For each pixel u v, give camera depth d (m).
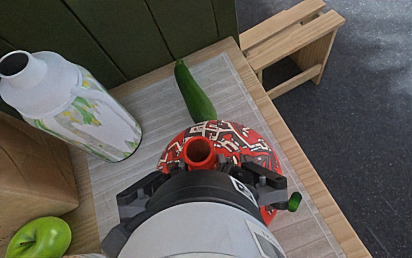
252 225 0.105
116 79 0.622
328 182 1.197
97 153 0.484
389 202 1.121
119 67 0.597
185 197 0.124
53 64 0.361
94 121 0.411
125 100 0.610
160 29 0.550
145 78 0.628
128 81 0.635
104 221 0.498
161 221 0.104
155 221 0.106
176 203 0.122
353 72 1.398
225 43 0.621
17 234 0.447
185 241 0.085
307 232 0.421
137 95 0.609
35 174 0.450
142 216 0.117
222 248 0.082
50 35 0.482
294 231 0.425
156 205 0.131
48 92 0.346
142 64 0.610
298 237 0.420
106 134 0.447
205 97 0.517
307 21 1.193
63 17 0.463
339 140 1.265
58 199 0.472
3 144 0.422
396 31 1.446
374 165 1.189
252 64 1.040
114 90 0.631
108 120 0.436
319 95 1.383
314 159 1.251
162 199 0.134
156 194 0.153
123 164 0.540
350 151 1.234
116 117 0.455
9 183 0.392
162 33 0.560
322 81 1.413
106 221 0.497
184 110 0.565
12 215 0.445
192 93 0.522
